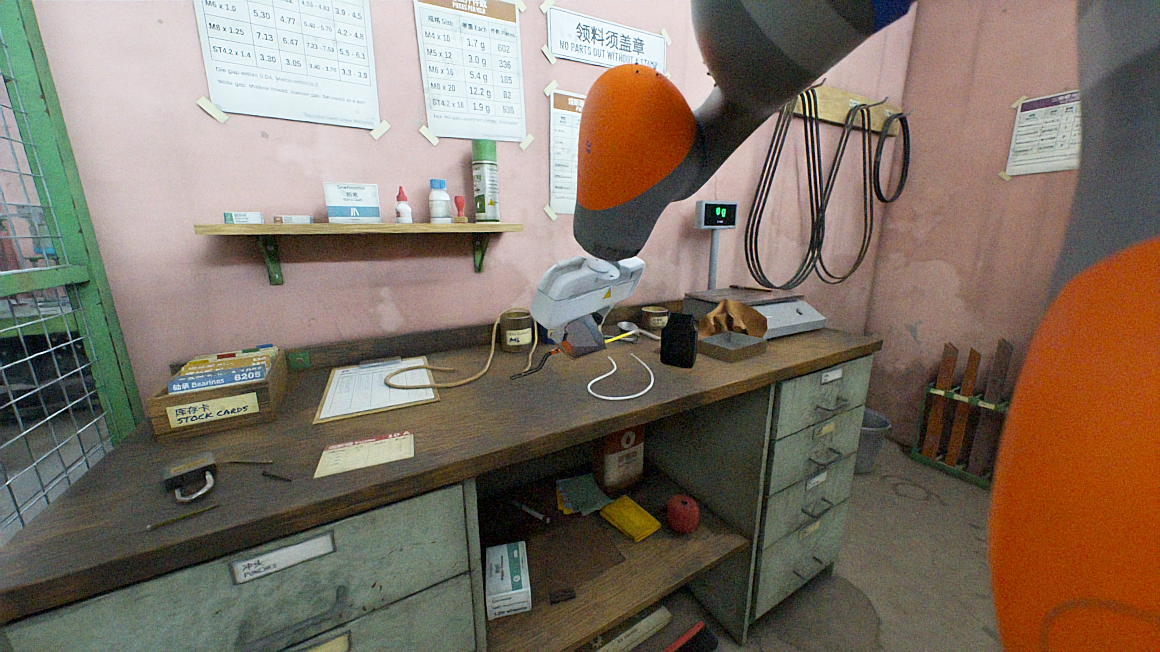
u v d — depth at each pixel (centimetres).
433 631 59.0
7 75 61.5
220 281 81.8
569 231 119.3
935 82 184.7
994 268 174.3
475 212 99.4
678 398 75.1
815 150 170.2
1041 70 156.5
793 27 25.9
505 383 82.7
